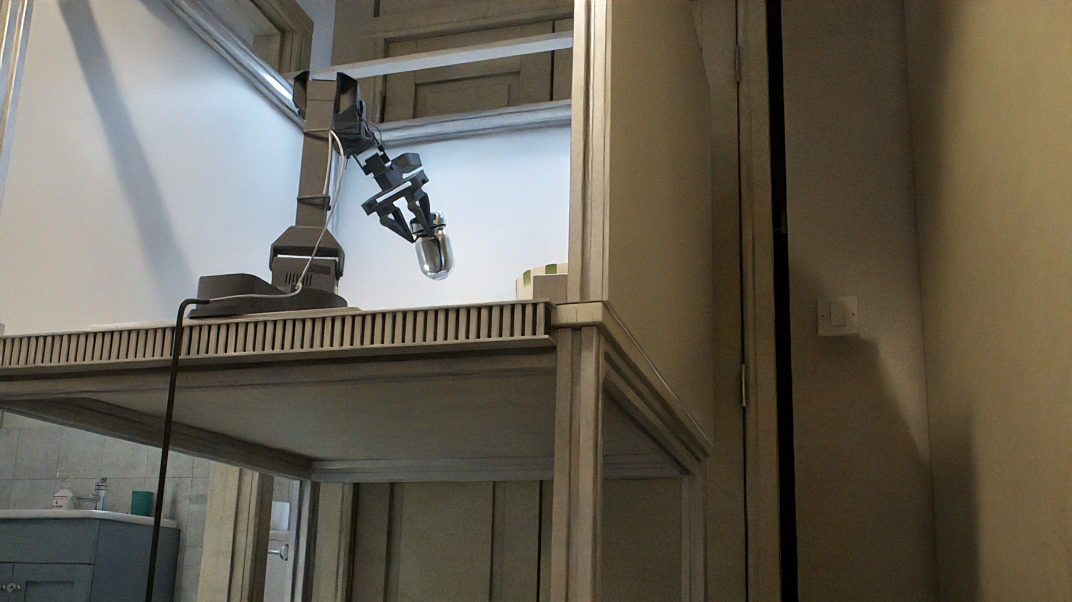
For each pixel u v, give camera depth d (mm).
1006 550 1260
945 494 1796
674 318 1443
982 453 1409
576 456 996
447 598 2113
